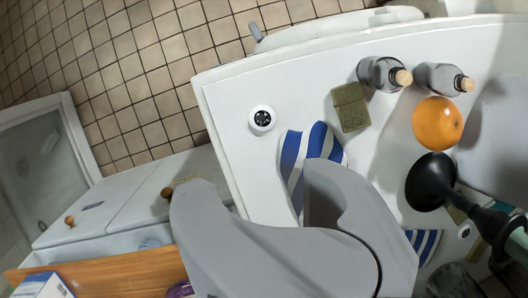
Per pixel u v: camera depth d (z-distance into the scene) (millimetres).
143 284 511
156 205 708
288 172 372
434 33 317
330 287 80
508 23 304
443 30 315
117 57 1099
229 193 651
